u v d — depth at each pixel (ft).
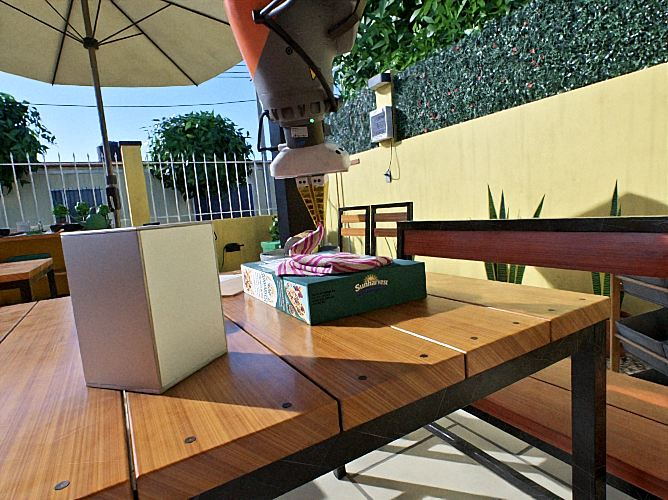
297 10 1.403
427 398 1.155
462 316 1.578
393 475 4.051
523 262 3.509
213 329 1.317
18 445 0.886
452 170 10.659
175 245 1.164
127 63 10.496
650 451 1.969
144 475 0.750
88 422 0.965
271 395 1.030
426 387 1.130
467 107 10.037
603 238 2.939
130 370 1.112
